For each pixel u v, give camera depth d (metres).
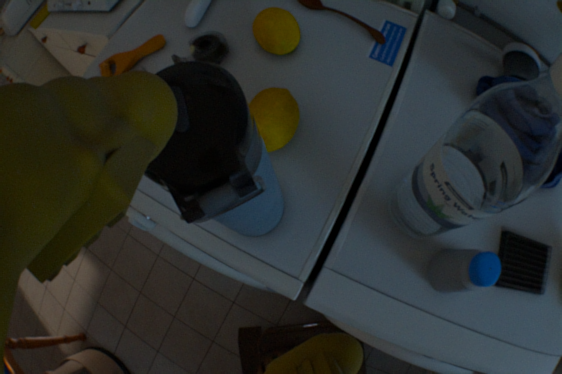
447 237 0.362
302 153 0.413
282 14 0.404
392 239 0.370
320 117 0.426
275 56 0.465
